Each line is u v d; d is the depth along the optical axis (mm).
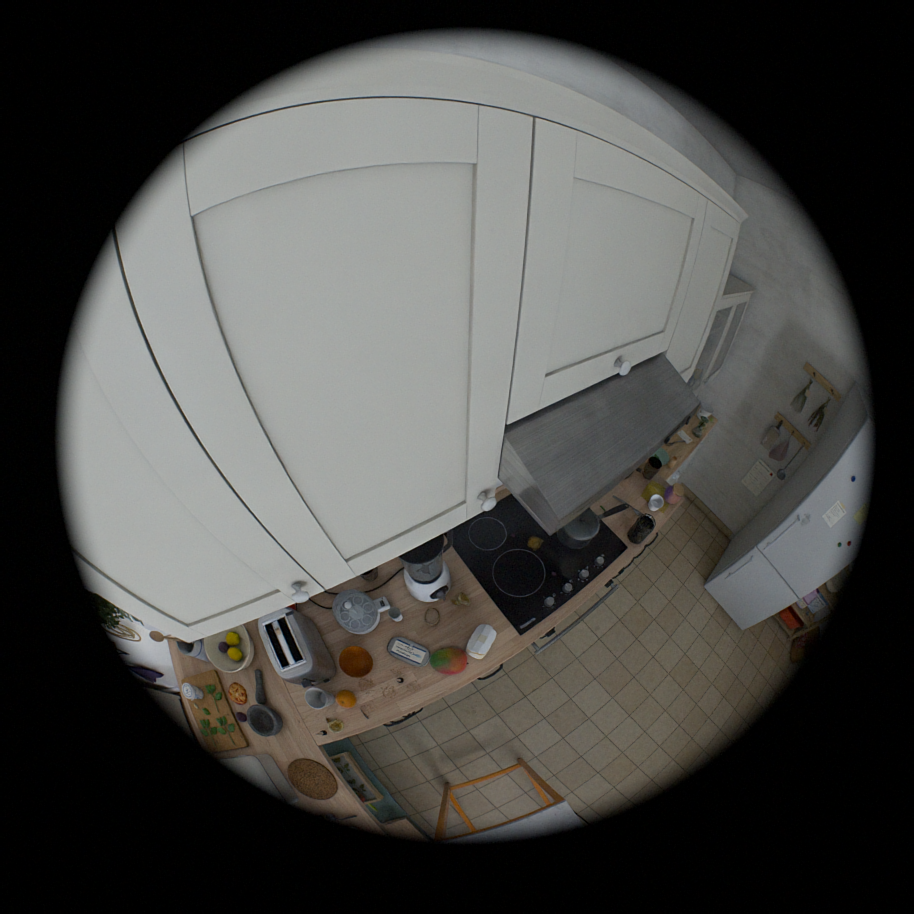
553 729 1251
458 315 355
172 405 208
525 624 1001
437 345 367
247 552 372
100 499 181
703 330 920
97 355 126
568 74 364
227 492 301
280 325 247
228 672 671
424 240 272
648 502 1363
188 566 321
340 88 118
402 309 311
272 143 130
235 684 701
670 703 1229
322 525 444
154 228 112
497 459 588
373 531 528
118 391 158
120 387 158
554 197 297
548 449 556
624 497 1390
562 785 937
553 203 302
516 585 1111
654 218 414
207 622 399
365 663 875
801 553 993
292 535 408
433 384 402
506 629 995
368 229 236
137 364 163
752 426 1672
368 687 817
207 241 157
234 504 316
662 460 1613
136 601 263
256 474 315
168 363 186
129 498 214
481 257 310
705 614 1651
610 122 225
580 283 428
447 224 272
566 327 476
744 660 1279
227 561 366
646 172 323
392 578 1127
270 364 263
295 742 603
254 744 542
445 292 326
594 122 226
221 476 286
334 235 223
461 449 521
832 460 814
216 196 133
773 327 1274
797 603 1224
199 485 271
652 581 1914
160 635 599
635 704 1288
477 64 130
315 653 764
